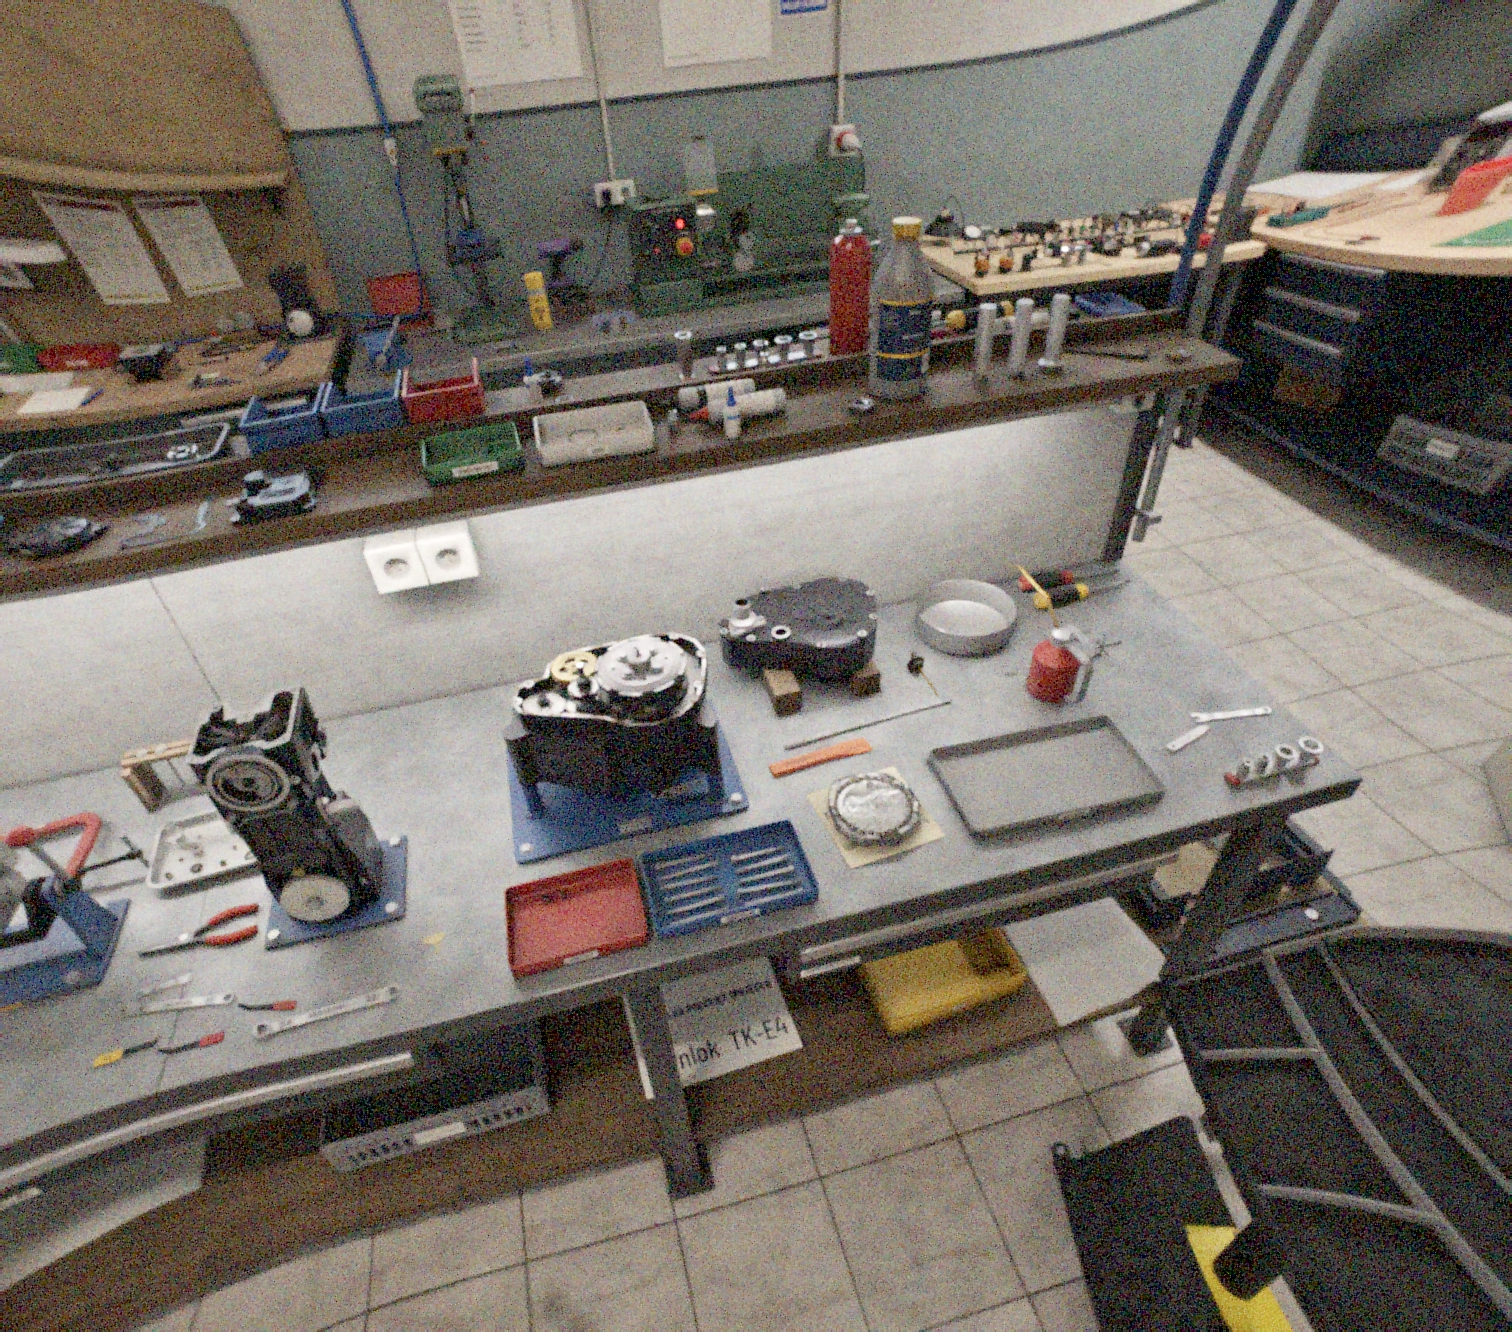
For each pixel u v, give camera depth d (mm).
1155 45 3527
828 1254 1613
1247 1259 1374
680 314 3221
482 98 3062
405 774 1391
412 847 1274
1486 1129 1071
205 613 1318
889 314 1176
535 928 1149
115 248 3070
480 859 1248
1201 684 1426
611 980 1092
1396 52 3793
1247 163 1244
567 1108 1642
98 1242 1537
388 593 1376
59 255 2924
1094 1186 1560
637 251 3125
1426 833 2245
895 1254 1604
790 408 1262
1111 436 1526
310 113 2979
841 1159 1744
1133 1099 1786
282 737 992
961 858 1192
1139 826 1213
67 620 1268
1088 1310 1522
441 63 2975
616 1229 1671
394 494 1137
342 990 1101
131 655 1330
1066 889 1216
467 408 1248
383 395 1346
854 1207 1673
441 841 1279
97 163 2943
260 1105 1129
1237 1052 1115
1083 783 1276
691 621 1558
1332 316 3236
